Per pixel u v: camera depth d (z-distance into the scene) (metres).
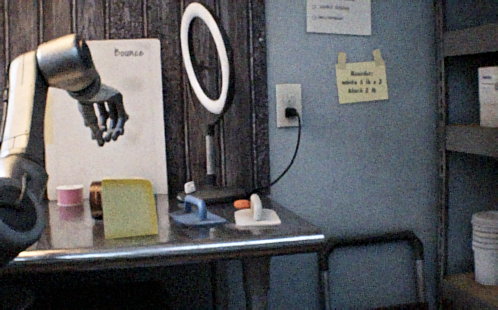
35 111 0.929
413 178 1.804
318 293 1.768
